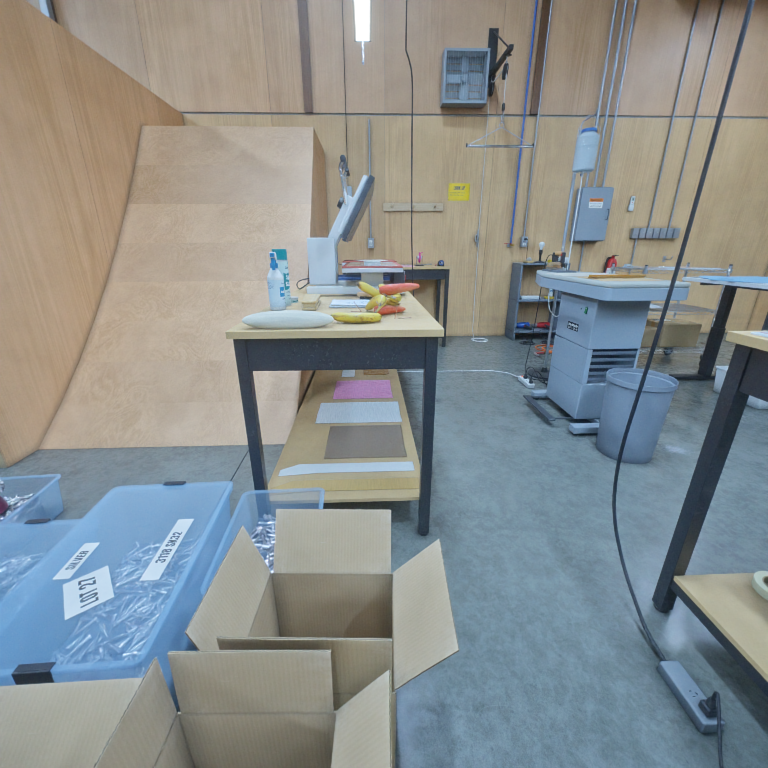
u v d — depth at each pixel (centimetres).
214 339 259.0
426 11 375.0
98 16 366.5
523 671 102.7
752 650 92.1
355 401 242.3
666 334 353.5
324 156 413.1
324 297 198.6
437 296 465.3
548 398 287.8
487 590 127.0
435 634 67.5
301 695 58.4
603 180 429.8
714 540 148.2
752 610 102.3
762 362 86.8
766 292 477.1
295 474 164.1
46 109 226.9
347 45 381.9
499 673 102.3
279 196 308.1
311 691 58.1
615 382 194.7
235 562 78.7
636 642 110.2
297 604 93.5
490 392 300.2
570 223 448.6
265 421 229.9
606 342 221.8
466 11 376.2
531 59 391.8
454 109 404.4
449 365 369.2
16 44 208.0
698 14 384.2
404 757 85.5
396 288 143.2
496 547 145.2
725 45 394.1
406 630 73.3
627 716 92.8
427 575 79.9
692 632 112.9
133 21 368.9
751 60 399.6
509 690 98.4
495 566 136.6
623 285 192.7
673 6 381.2
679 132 420.2
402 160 419.1
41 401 220.0
